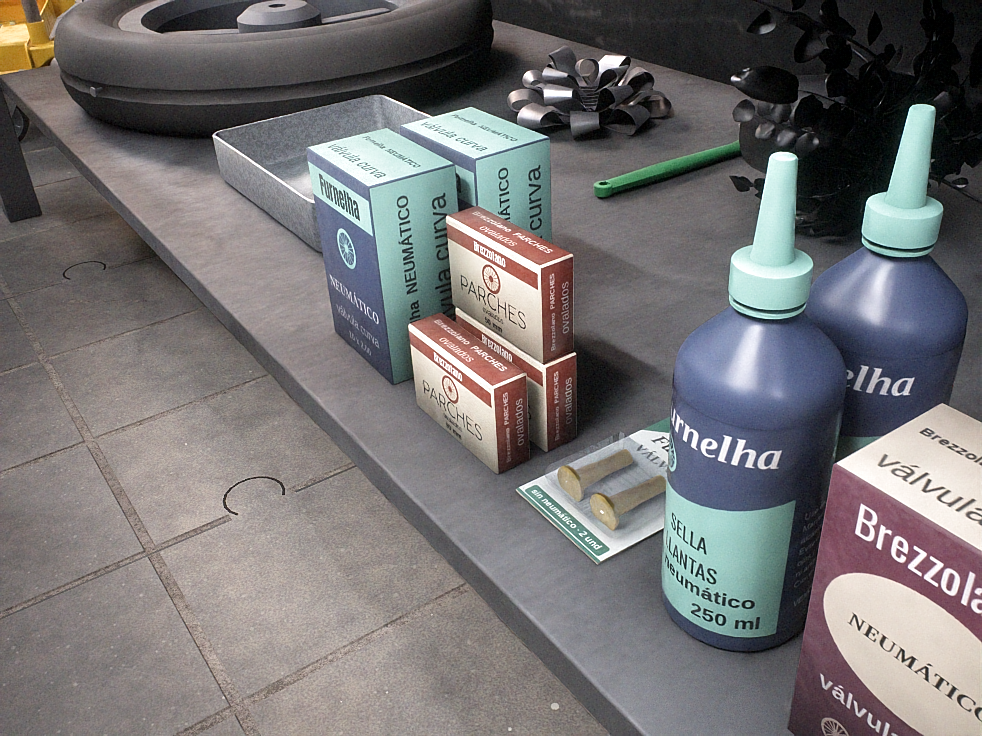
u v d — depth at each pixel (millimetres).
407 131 534
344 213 500
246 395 853
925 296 330
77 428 823
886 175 658
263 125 809
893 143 590
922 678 266
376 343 523
